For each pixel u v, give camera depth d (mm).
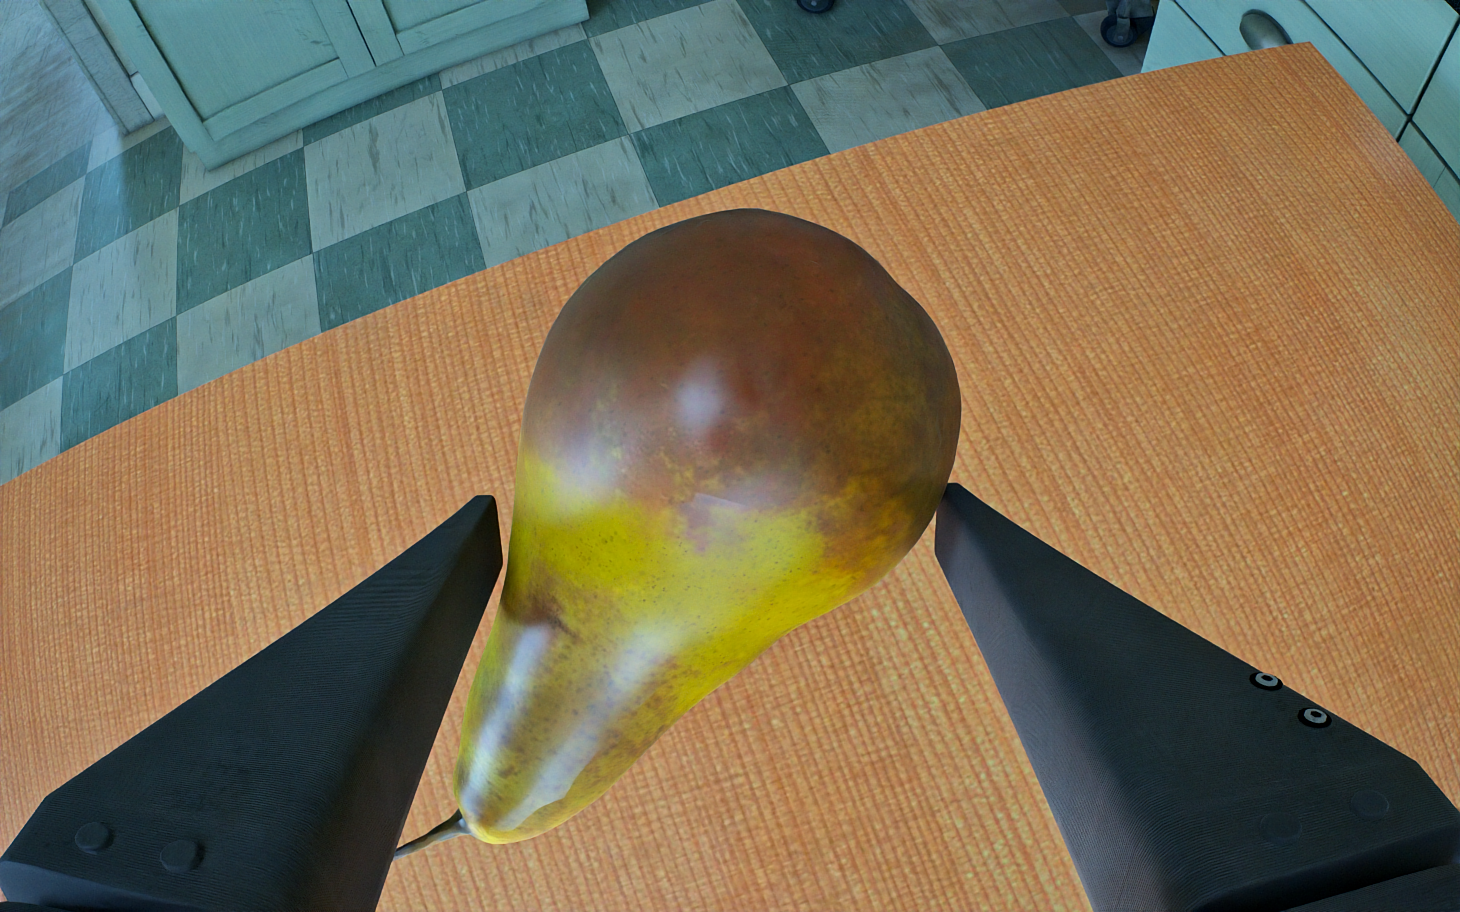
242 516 497
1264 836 75
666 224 554
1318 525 443
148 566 488
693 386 132
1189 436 471
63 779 434
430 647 125
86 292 1713
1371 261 508
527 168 1702
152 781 84
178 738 93
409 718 113
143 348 1623
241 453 514
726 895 397
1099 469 467
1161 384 485
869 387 137
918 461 143
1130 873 83
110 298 1694
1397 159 543
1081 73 1708
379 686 108
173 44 1489
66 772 436
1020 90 1695
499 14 1753
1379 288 500
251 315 1623
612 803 419
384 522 488
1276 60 587
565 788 155
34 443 1561
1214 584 436
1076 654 111
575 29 1866
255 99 1683
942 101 1693
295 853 79
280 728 97
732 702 435
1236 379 482
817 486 136
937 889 390
